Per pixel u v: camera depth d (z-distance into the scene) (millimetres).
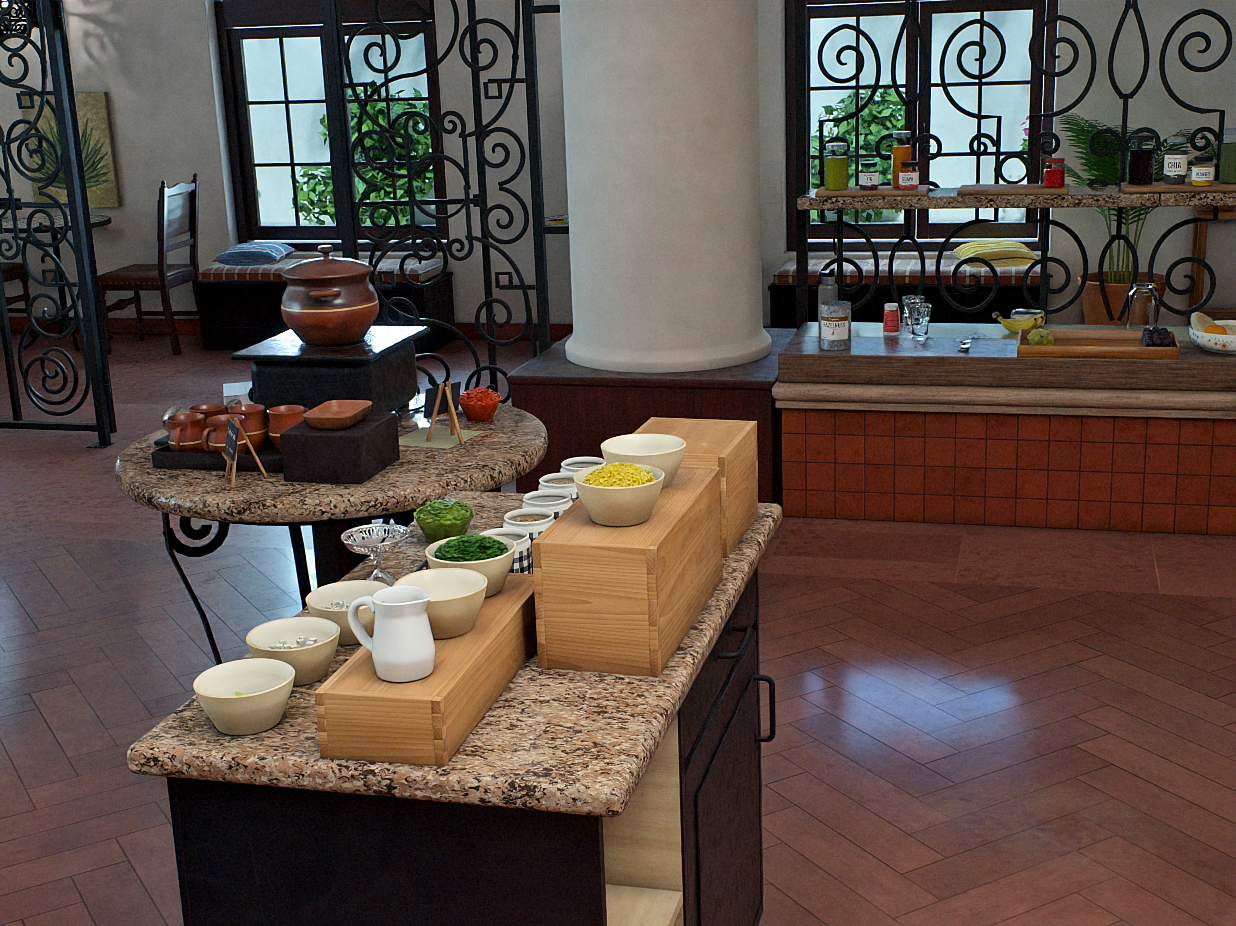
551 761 1922
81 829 3766
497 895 1970
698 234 5968
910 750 4000
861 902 3329
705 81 5839
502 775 1892
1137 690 4300
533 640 2256
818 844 3566
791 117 8741
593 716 2042
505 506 2947
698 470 2467
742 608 2778
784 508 5885
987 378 5550
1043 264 6000
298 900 2049
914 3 5898
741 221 6065
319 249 3640
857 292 8349
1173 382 5395
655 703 2074
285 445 3216
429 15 9097
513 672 2170
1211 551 5355
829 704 4282
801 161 6142
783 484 5861
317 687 2166
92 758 4135
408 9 9119
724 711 2651
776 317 8482
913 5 5901
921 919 3259
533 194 6449
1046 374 5495
